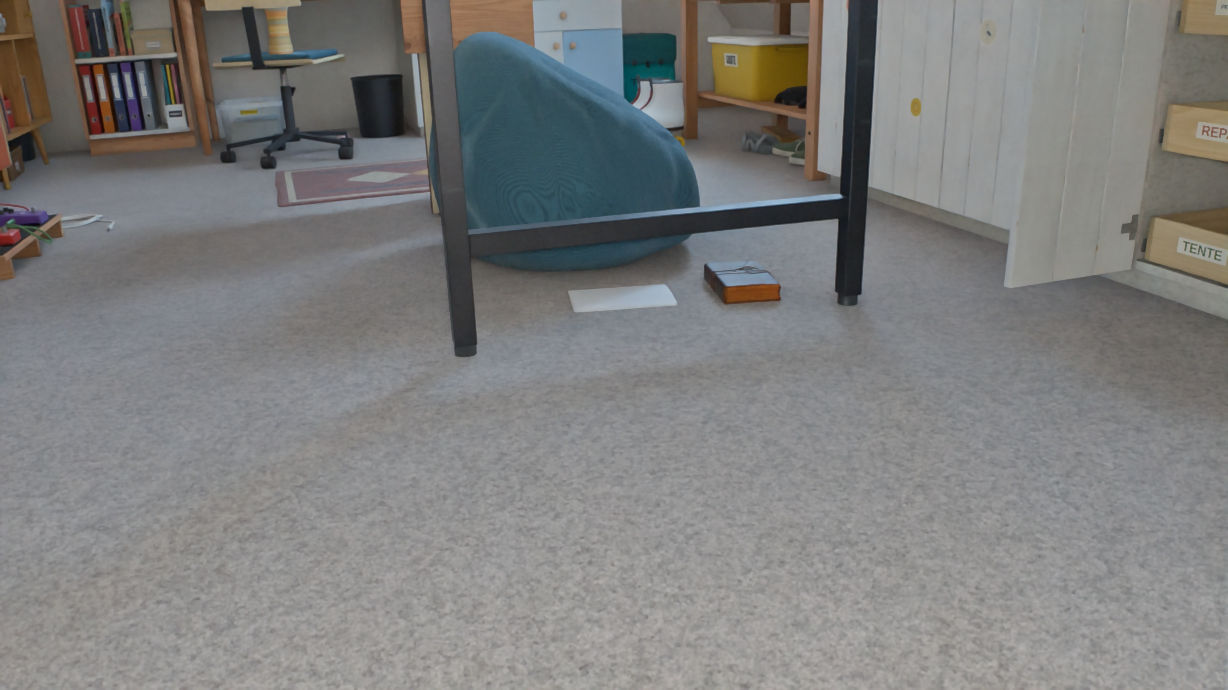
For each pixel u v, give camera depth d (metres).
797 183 3.066
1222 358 1.543
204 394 1.535
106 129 4.258
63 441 1.378
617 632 0.927
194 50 3.977
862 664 0.869
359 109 4.411
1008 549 1.039
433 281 2.117
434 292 2.036
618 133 2.055
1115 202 1.792
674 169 2.129
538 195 2.013
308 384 1.562
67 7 4.088
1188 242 1.754
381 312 1.916
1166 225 1.797
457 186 1.556
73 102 4.421
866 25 1.677
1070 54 1.644
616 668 0.877
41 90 4.033
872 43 1.692
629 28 5.165
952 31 2.280
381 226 2.660
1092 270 1.829
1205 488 1.145
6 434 1.406
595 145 2.023
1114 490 1.150
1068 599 0.948
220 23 4.516
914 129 2.481
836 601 0.962
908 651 0.884
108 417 1.457
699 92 4.009
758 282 1.892
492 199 2.027
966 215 2.330
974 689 0.831
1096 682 0.831
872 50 1.696
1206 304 1.761
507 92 2.019
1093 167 1.745
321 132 4.016
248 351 1.722
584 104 2.042
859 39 1.682
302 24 4.636
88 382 1.600
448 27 1.469
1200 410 1.357
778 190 2.966
